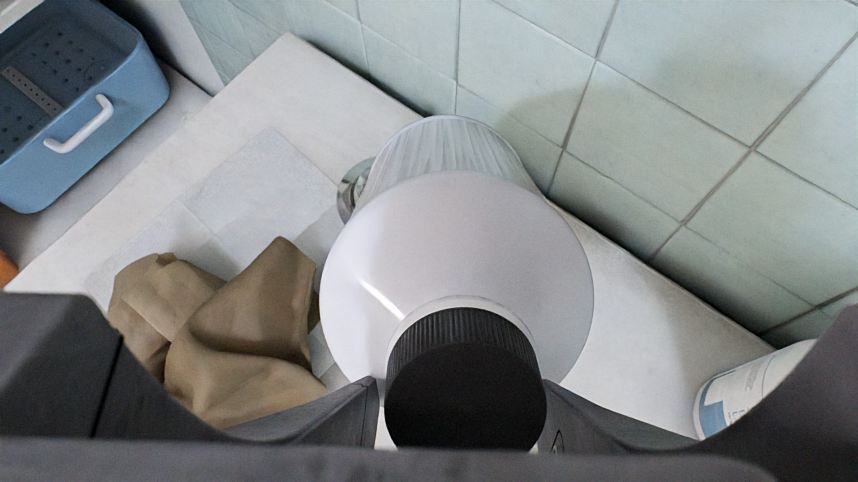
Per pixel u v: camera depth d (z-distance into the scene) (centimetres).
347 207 50.4
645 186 44.7
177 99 106.5
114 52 106.6
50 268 49.0
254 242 49.5
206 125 54.3
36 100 101.9
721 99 33.9
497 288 12.7
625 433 8.6
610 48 36.4
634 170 44.1
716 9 29.8
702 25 31.0
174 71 108.9
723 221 41.9
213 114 54.8
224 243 49.3
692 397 44.3
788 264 40.9
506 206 13.5
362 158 52.7
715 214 41.9
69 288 48.2
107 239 49.9
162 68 109.2
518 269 13.1
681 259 49.1
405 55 52.7
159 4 88.5
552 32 38.6
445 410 10.8
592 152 45.8
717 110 34.7
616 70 37.6
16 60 106.2
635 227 49.9
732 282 46.9
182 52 100.2
